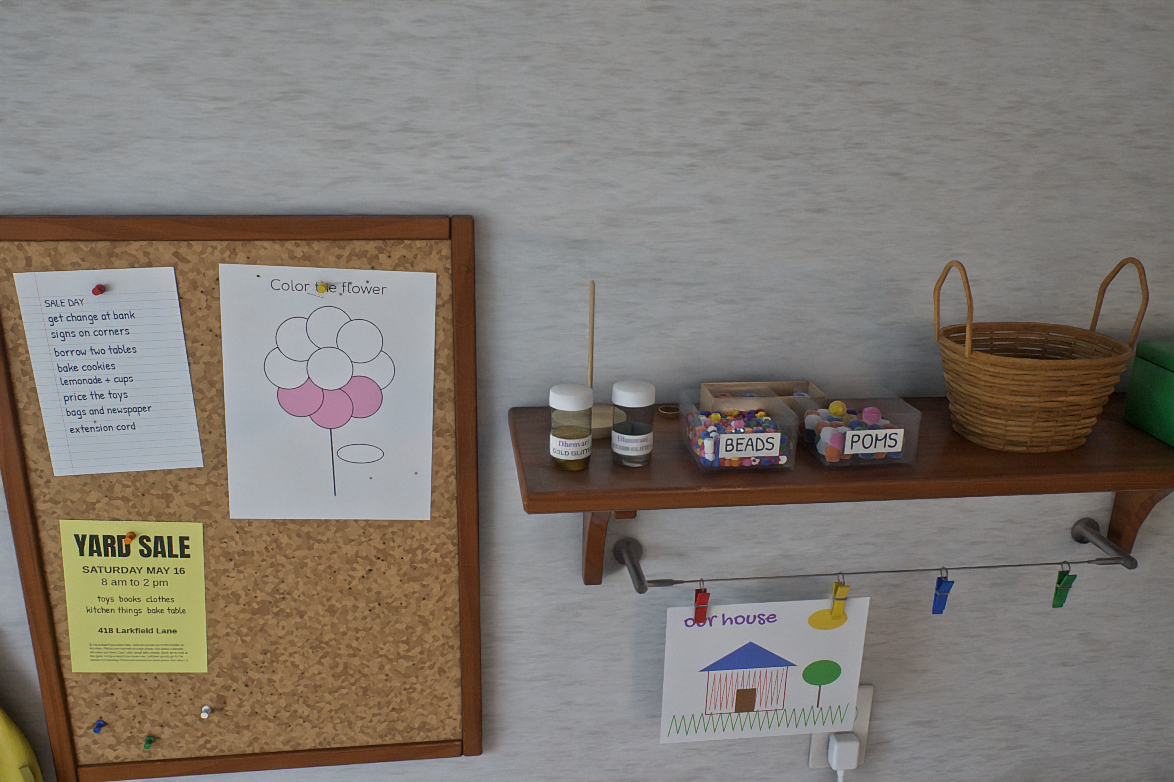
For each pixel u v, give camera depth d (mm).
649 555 1072
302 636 1036
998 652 1174
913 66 940
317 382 950
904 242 995
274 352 935
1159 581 1171
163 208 894
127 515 969
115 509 965
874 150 961
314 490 985
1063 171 993
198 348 926
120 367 922
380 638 1048
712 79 920
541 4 880
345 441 973
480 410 994
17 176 870
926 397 1047
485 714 1109
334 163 900
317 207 911
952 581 1029
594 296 903
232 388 941
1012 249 1013
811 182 963
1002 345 975
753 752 1174
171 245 893
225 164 889
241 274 909
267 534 994
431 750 1094
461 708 1089
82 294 896
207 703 1046
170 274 900
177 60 857
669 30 901
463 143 909
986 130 969
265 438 961
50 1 830
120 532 972
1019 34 943
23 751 1008
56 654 1003
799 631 1039
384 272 925
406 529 1012
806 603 1029
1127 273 1038
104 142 870
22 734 1006
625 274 969
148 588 996
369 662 1056
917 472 848
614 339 988
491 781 1139
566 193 936
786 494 820
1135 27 956
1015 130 973
